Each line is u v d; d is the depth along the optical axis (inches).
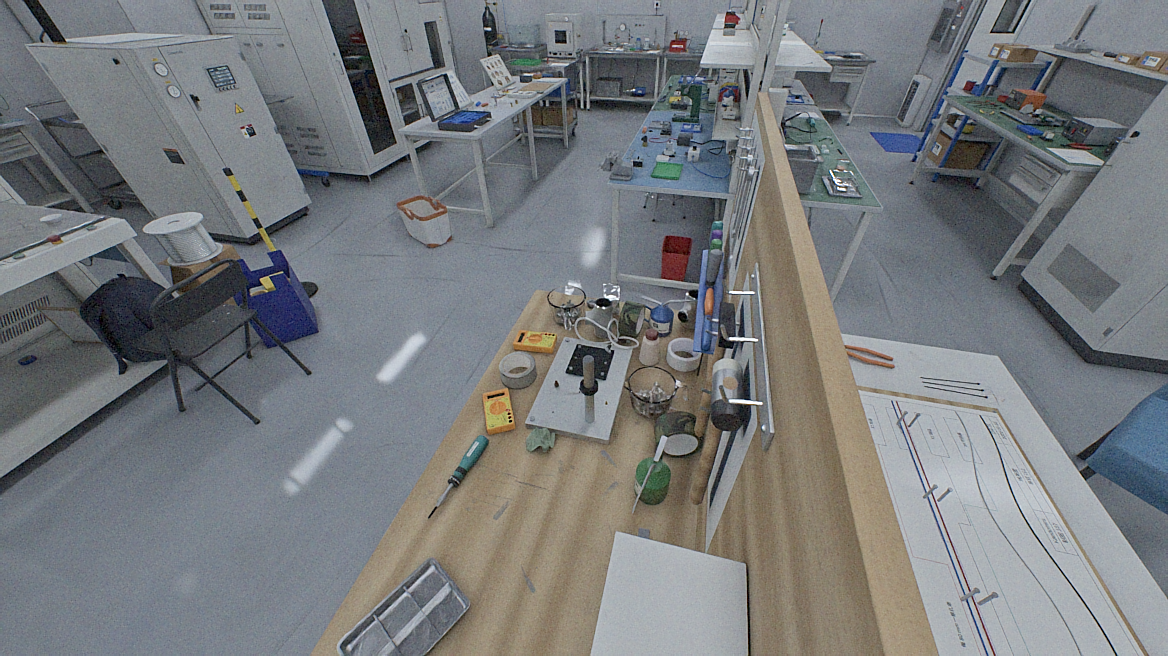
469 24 285.00
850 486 8.75
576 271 126.00
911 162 197.41
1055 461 39.19
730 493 21.43
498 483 37.77
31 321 101.42
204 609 58.98
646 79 279.88
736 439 22.00
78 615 58.50
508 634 29.10
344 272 126.22
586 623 29.57
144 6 136.00
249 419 84.34
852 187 94.62
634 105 286.97
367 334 104.24
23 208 81.68
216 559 64.04
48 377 86.26
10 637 56.58
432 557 32.16
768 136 27.73
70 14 136.95
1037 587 30.63
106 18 134.72
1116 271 90.50
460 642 28.76
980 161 177.20
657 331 47.29
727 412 19.59
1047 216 139.36
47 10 138.09
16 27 142.98
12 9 141.07
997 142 168.67
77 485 73.53
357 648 28.48
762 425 15.72
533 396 45.58
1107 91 125.00
